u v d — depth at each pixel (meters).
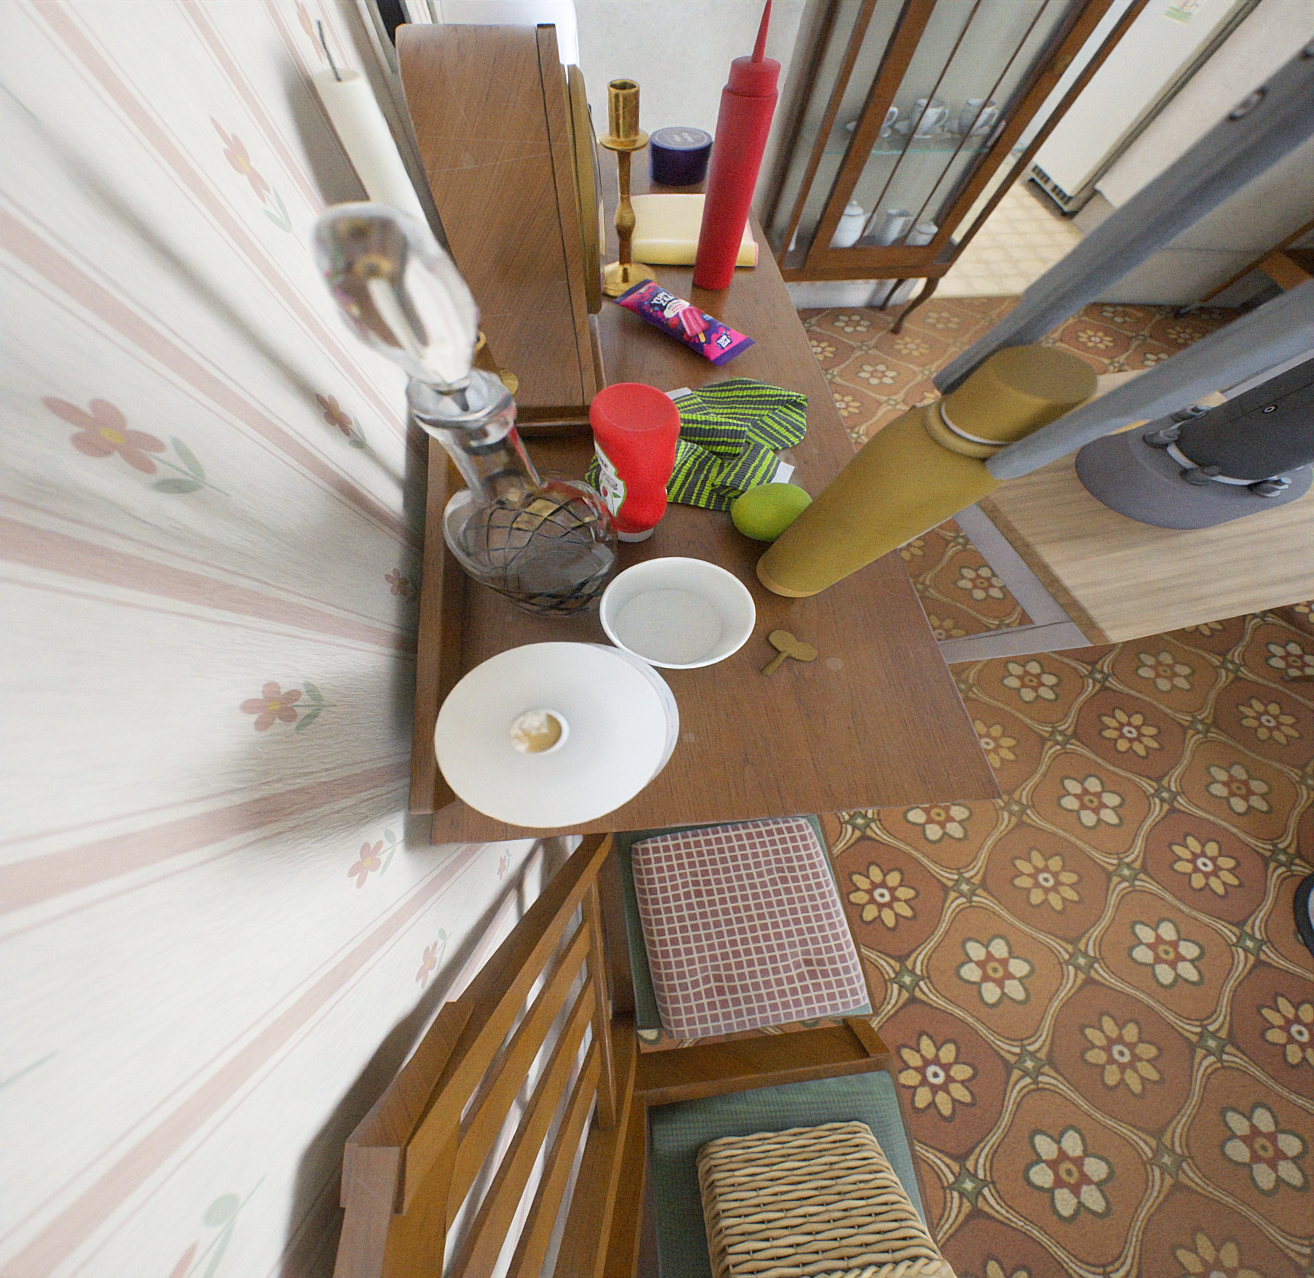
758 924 0.532
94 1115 0.112
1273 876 0.976
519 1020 0.447
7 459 0.110
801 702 0.304
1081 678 1.157
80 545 0.123
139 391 0.144
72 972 0.111
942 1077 0.832
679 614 0.322
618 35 0.944
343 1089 0.198
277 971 0.171
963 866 0.975
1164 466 0.341
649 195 0.556
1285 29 1.385
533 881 0.564
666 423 0.207
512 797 0.145
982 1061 0.842
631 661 0.202
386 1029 0.233
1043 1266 0.737
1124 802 1.034
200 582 0.157
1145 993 0.888
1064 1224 0.757
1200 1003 0.883
